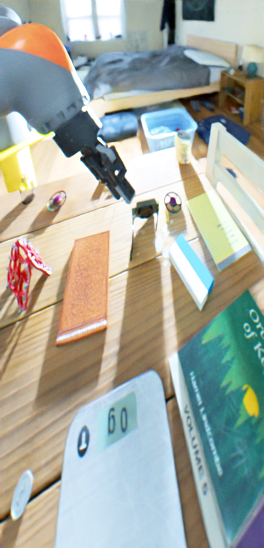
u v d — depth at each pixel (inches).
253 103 72.76
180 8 152.79
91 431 9.02
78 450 8.60
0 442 9.12
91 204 20.58
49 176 53.50
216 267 15.10
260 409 8.97
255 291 13.72
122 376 10.68
